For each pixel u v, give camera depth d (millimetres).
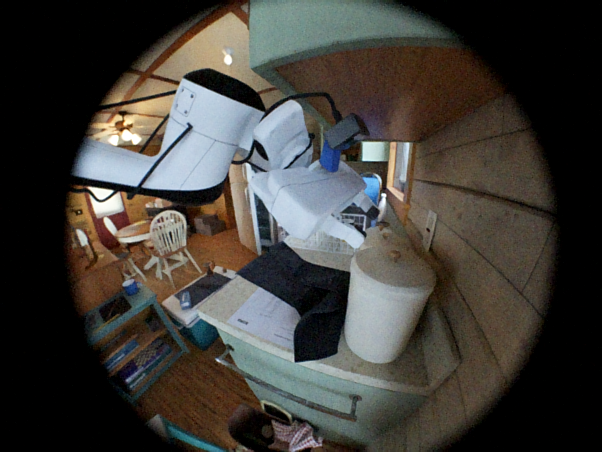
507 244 148
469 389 149
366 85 200
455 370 195
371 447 437
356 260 293
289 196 144
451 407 167
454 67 120
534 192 108
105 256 809
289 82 196
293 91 215
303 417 525
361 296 261
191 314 989
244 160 215
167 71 1034
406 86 187
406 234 680
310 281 516
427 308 331
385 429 356
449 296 276
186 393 782
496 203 172
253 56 138
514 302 124
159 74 1032
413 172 643
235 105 149
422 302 227
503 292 144
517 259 129
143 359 787
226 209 3680
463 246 253
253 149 203
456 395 169
